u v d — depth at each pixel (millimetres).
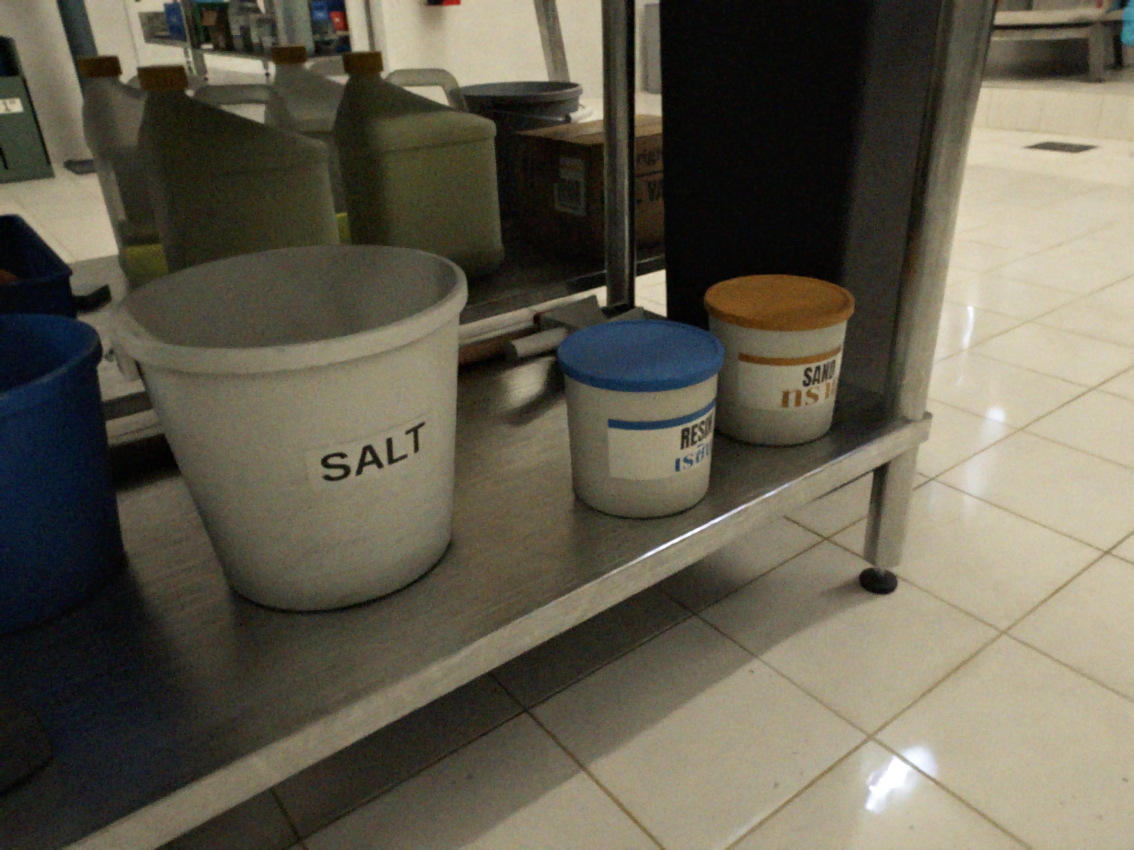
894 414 818
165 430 552
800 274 970
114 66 1100
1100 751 717
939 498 1065
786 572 943
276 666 545
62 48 3384
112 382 903
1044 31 3406
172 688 531
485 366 966
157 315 599
